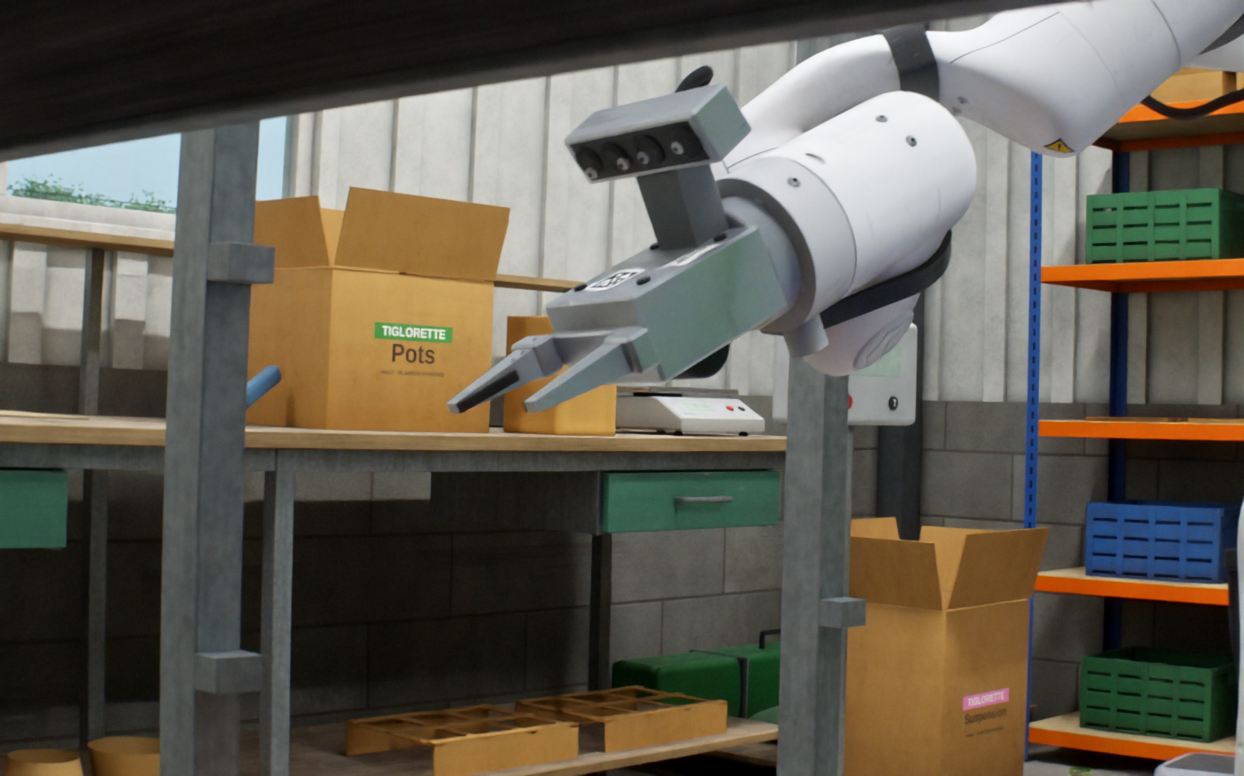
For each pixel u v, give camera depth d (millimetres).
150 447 2843
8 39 409
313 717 4046
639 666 4590
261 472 3982
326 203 4156
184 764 924
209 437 940
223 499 945
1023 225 5601
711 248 755
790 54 5506
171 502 949
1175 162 5268
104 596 3453
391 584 4245
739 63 5303
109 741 3034
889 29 928
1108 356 5358
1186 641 5066
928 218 840
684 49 388
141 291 3768
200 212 953
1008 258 5620
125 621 3689
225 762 934
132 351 3744
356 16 380
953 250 5767
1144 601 5170
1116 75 909
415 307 3426
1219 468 5056
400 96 458
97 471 3461
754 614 5243
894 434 5689
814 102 924
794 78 913
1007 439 5540
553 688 4626
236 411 954
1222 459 5053
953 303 5748
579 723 4063
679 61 5116
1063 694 5315
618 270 781
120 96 490
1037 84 900
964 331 5710
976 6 338
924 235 846
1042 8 915
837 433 1350
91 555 3438
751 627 5230
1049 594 5385
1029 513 4884
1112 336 5299
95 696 3420
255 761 3438
